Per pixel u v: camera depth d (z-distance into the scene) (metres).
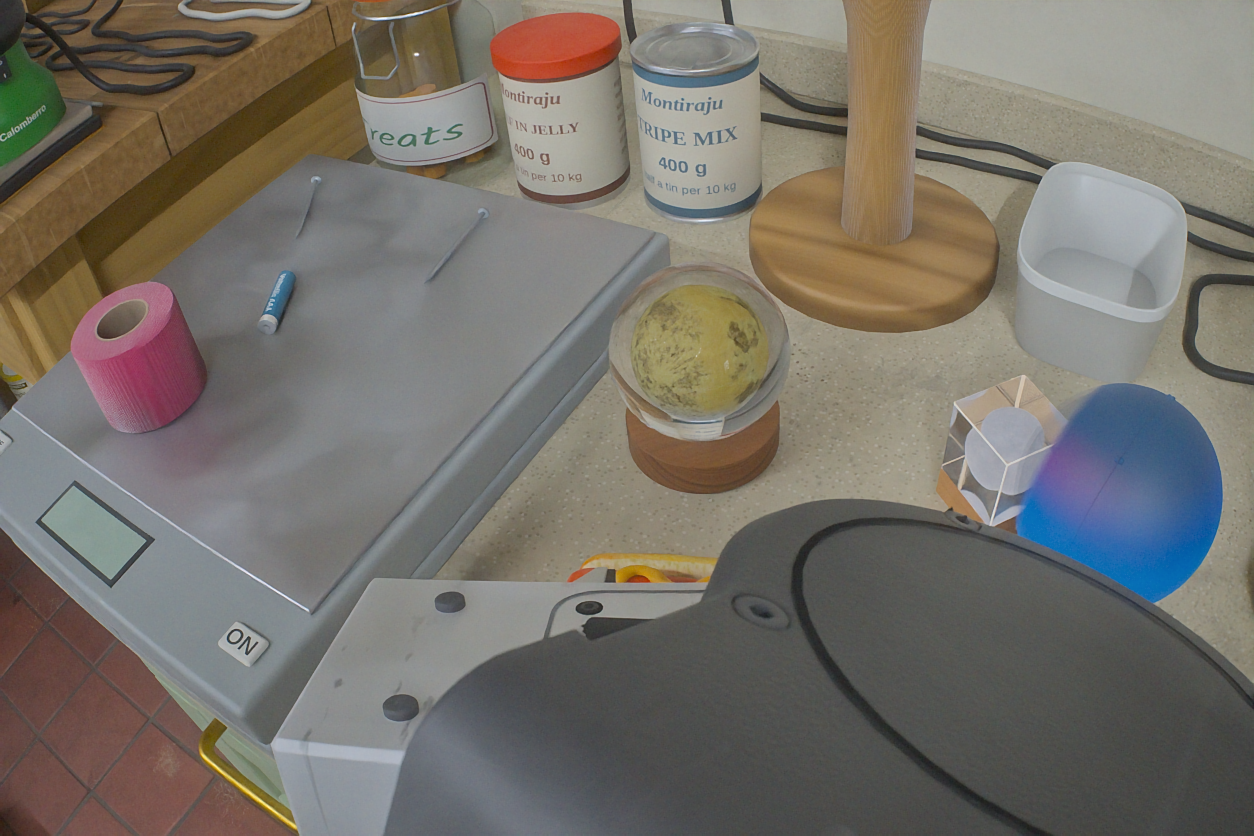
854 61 0.479
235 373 0.473
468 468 0.428
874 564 0.077
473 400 0.444
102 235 0.607
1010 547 0.091
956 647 0.067
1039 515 0.303
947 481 0.431
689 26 0.586
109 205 0.556
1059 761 0.056
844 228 0.559
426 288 0.506
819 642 0.062
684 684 0.053
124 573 0.390
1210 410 0.464
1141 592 0.288
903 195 0.528
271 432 0.440
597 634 0.178
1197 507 0.276
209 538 0.397
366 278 0.519
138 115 0.563
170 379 0.439
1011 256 0.567
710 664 0.056
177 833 1.117
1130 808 0.052
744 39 0.569
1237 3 0.489
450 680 0.165
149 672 1.307
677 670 0.054
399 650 0.174
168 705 1.266
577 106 0.579
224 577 0.385
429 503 0.410
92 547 0.400
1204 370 0.476
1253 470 0.431
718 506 0.451
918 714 0.057
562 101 0.575
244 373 0.473
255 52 0.618
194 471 0.427
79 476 0.435
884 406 0.487
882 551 0.080
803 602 0.066
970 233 0.554
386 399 0.449
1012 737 0.057
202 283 0.535
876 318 0.519
